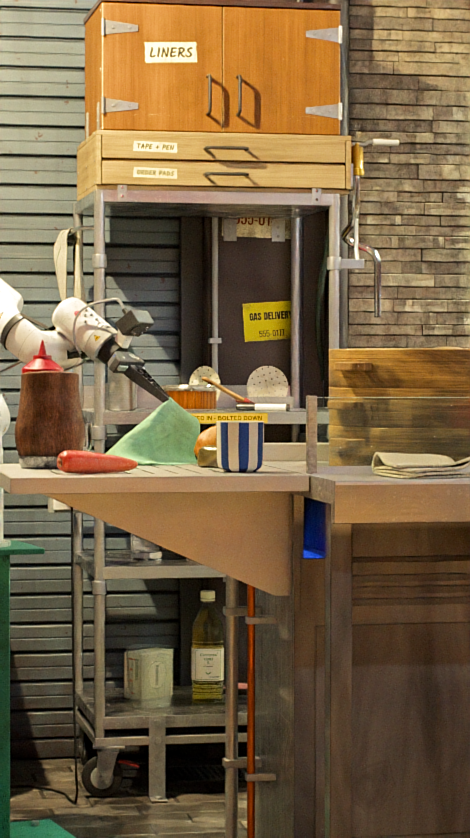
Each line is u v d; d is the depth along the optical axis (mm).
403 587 3830
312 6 5019
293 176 5015
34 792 5066
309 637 3804
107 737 4968
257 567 3810
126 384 5076
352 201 5539
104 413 4940
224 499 3795
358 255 5067
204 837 4593
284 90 5014
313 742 3811
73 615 4894
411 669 3839
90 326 4114
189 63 4968
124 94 4939
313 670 3807
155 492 3559
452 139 5573
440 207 5571
